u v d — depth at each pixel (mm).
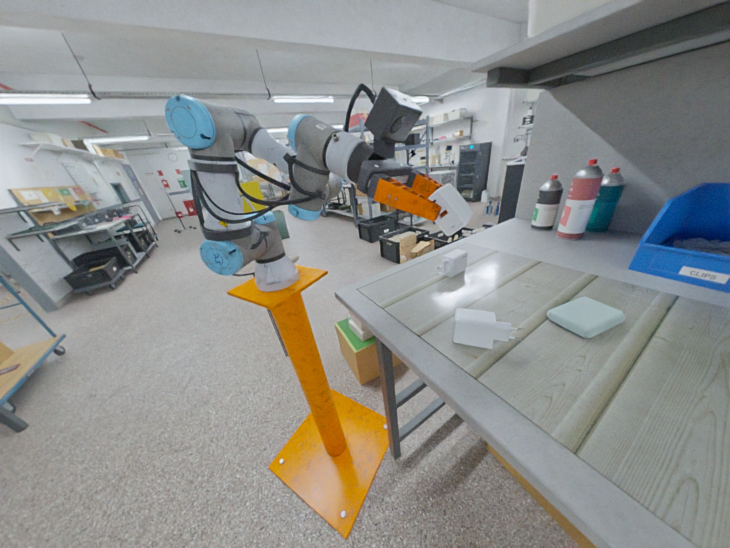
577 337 377
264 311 2387
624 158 678
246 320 2280
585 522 202
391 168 314
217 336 2105
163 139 7010
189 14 2050
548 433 261
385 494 983
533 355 356
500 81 608
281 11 2368
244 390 1543
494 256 678
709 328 362
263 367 1705
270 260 629
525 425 274
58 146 3951
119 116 4219
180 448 1256
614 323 374
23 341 2428
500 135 4993
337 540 881
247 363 1760
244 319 2299
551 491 222
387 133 283
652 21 444
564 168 799
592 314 386
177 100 354
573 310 400
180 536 943
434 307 494
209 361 1829
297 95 4114
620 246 645
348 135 336
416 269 663
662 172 630
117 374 1823
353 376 1539
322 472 1070
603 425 262
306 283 667
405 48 3176
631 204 697
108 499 1087
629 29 467
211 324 2291
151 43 3264
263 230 577
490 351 373
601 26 436
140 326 2416
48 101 2817
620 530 194
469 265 646
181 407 1485
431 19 3230
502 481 976
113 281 3339
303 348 782
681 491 208
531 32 508
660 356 329
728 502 199
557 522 852
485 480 985
